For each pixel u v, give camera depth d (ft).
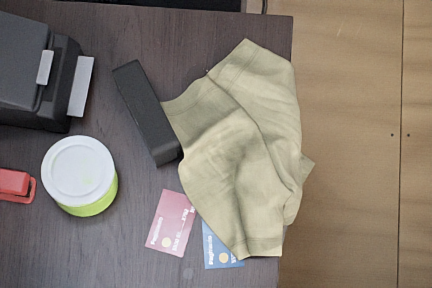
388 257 6.775
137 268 4.366
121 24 4.722
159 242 4.397
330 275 6.742
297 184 4.542
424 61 7.208
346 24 7.304
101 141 4.546
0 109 4.323
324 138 7.039
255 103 4.583
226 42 4.687
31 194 4.447
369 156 6.995
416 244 6.800
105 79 4.638
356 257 6.778
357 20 7.313
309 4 7.357
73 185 4.221
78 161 4.255
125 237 4.409
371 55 7.227
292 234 6.832
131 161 4.515
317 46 7.254
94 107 4.597
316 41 7.266
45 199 4.466
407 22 7.303
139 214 4.440
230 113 4.472
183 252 4.382
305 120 7.082
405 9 7.335
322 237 6.823
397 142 7.023
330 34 7.282
